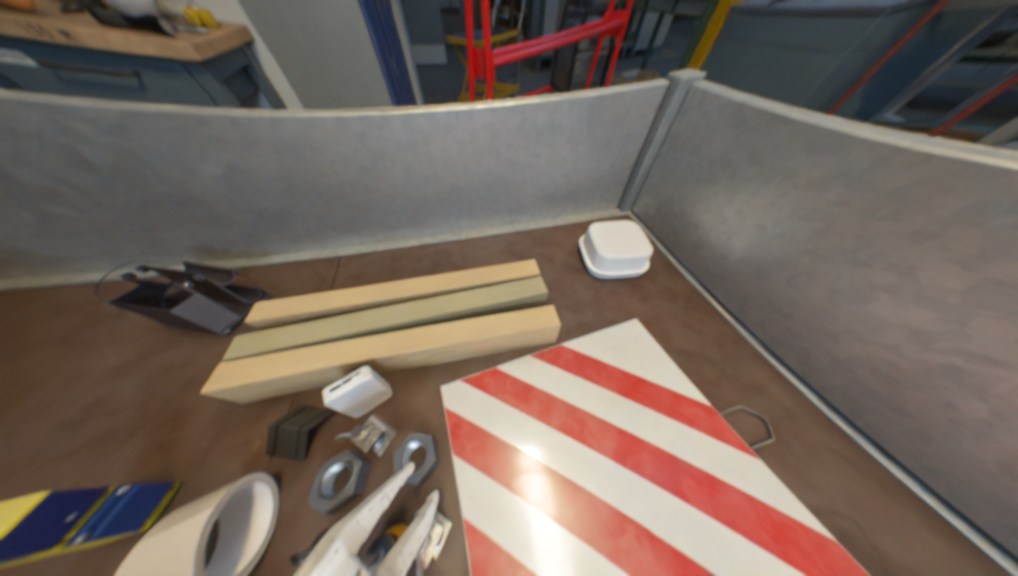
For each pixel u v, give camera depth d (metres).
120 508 0.334
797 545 0.336
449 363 0.476
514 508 0.346
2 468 0.417
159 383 0.474
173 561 0.273
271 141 0.491
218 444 0.411
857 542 0.345
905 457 0.375
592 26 1.770
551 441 0.392
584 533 0.333
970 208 0.305
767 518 0.348
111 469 0.404
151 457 0.408
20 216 0.541
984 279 0.306
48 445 0.429
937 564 0.341
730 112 0.475
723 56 2.055
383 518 0.348
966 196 0.306
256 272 0.636
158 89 1.074
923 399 0.351
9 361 0.513
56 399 0.468
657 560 0.322
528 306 0.515
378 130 0.503
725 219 0.503
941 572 0.338
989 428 0.325
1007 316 0.302
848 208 0.367
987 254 0.303
